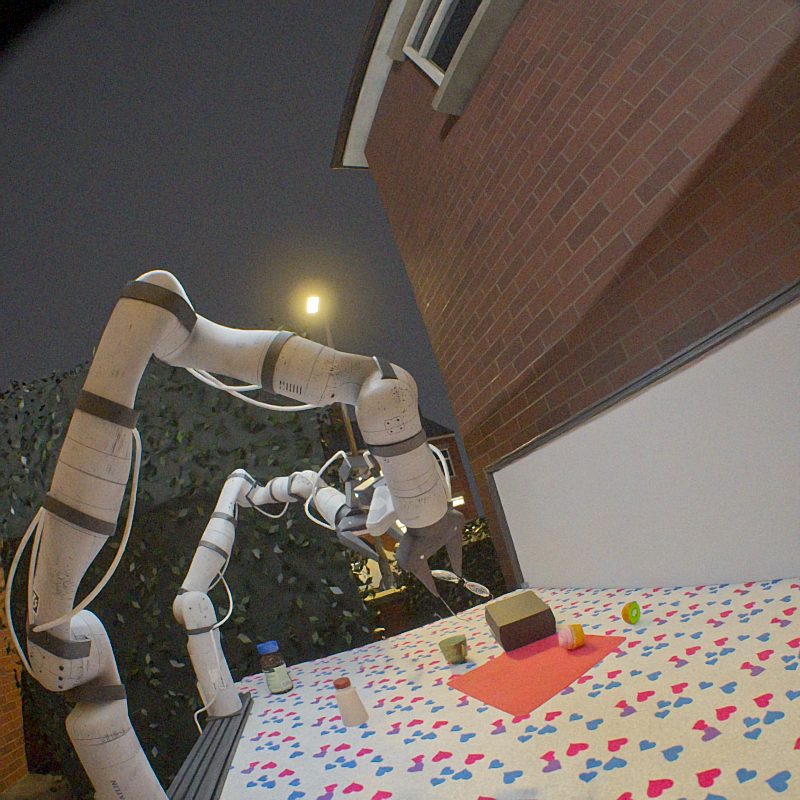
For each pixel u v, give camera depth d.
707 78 0.377
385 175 2.340
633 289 0.931
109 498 0.281
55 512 0.228
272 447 1.814
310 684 0.982
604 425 1.041
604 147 0.796
